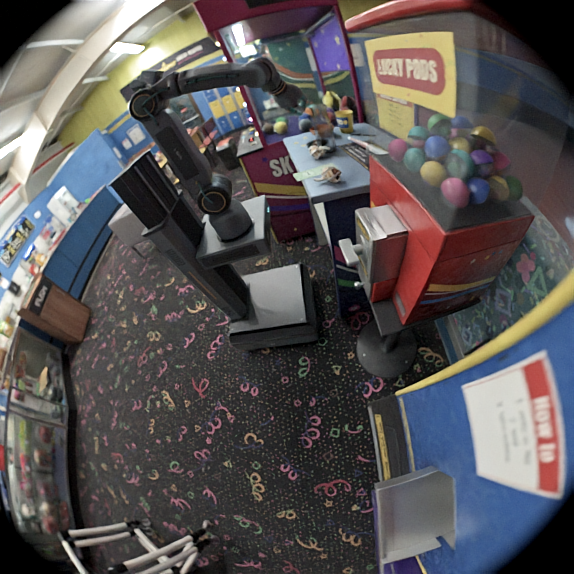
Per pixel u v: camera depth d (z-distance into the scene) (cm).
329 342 124.6
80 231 280.4
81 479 98.4
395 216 35.6
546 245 24.7
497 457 7.0
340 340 123.1
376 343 112.1
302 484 82.9
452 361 89.8
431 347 101.5
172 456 107.1
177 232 69.6
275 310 117.5
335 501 72.3
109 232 359.8
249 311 122.2
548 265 23.6
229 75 32.7
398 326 47.2
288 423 105.4
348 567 41.3
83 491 89.3
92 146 315.9
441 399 19.2
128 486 94.8
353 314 129.2
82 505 77.7
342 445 90.2
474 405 12.1
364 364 109.7
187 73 30.9
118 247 316.8
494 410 9.1
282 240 176.7
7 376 97.5
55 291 178.0
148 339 170.3
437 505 14.8
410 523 14.7
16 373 111.4
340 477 80.1
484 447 9.2
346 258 41.9
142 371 153.3
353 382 107.6
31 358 153.6
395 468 40.4
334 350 121.0
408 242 33.9
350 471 80.5
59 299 183.1
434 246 25.2
